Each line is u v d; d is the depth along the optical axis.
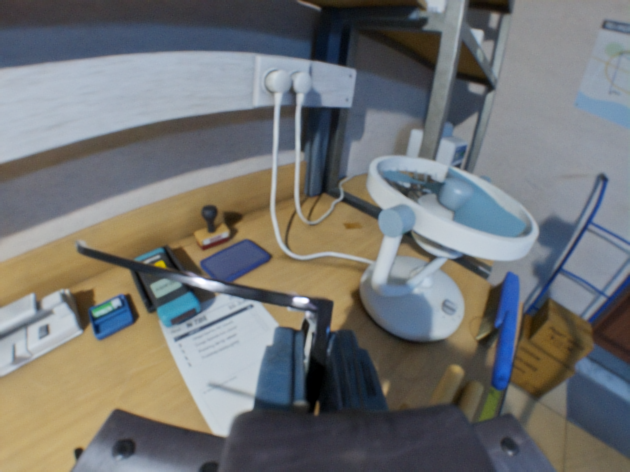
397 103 0.891
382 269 0.246
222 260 0.422
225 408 0.231
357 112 0.746
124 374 0.232
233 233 0.509
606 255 0.837
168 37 0.293
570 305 1.043
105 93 0.204
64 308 0.243
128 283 0.355
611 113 0.649
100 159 0.312
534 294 1.216
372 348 0.323
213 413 0.223
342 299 0.395
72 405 0.178
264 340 0.317
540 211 1.078
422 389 0.270
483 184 0.358
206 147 0.459
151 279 0.327
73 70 0.165
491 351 0.315
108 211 0.359
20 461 0.115
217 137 0.467
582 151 0.810
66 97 0.173
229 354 0.291
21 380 0.174
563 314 0.868
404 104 0.934
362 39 0.596
